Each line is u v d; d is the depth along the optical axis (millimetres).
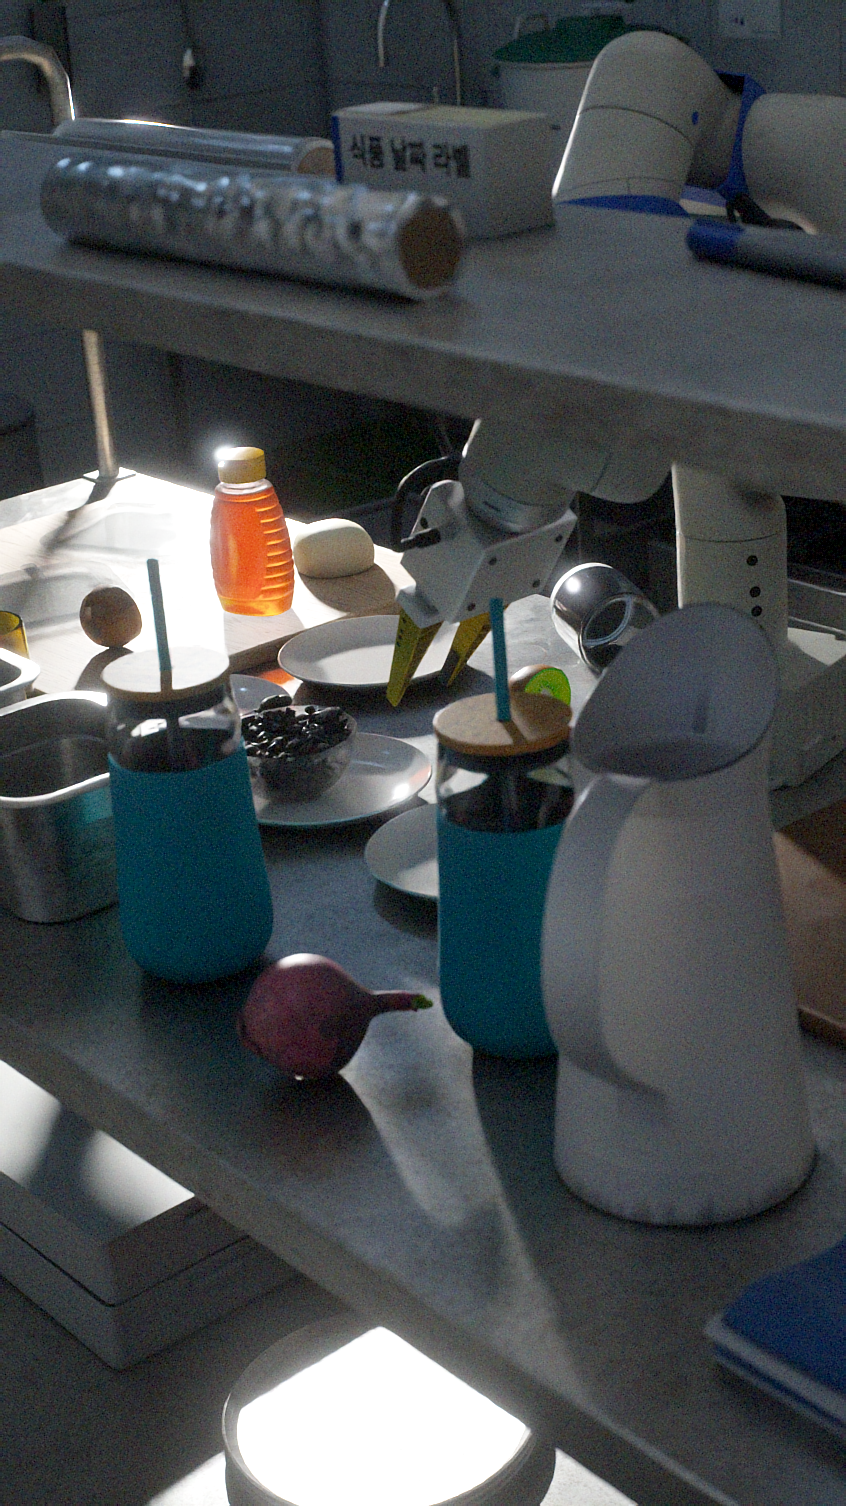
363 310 1013
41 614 2061
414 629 1530
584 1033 1029
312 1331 2148
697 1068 1123
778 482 815
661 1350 1062
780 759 1632
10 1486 2015
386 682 1833
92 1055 1355
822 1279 1055
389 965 1431
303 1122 1269
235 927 1402
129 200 1150
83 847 1504
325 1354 2126
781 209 1476
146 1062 1343
